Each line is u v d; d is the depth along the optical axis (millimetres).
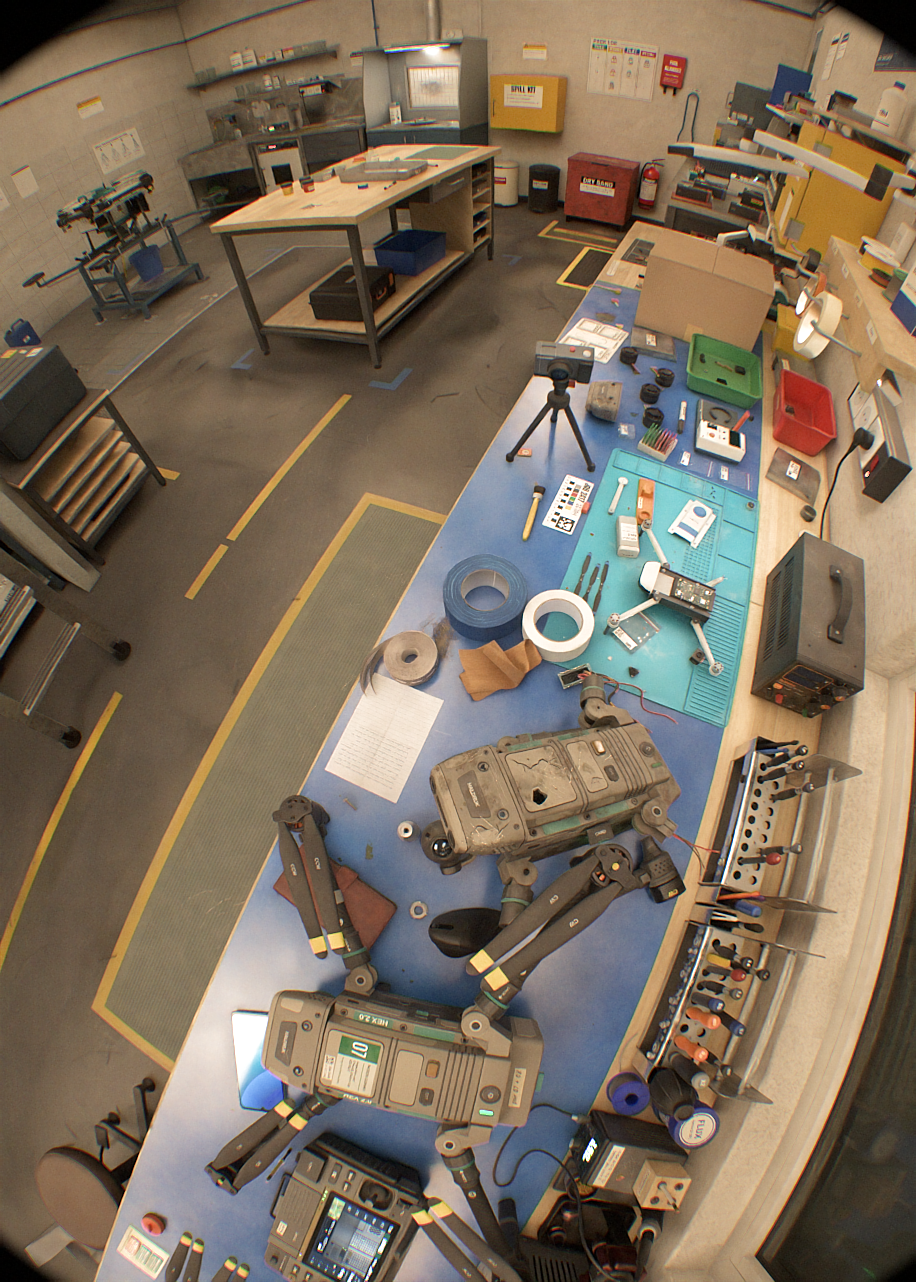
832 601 661
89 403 1476
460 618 777
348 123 2930
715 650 795
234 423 2201
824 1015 474
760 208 1568
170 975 1212
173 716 1574
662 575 814
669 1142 434
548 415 1045
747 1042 529
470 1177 365
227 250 1818
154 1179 436
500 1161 485
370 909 633
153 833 1405
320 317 2230
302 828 582
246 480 2018
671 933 621
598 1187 396
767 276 1002
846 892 543
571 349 748
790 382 1045
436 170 1845
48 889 1303
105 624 1741
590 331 1196
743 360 1129
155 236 3687
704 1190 390
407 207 3547
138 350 2690
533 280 2755
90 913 1281
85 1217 519
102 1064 1058
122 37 1667
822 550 701
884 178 403
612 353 1152
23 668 1671
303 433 2128
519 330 2456
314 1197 424
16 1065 999
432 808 709
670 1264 329
